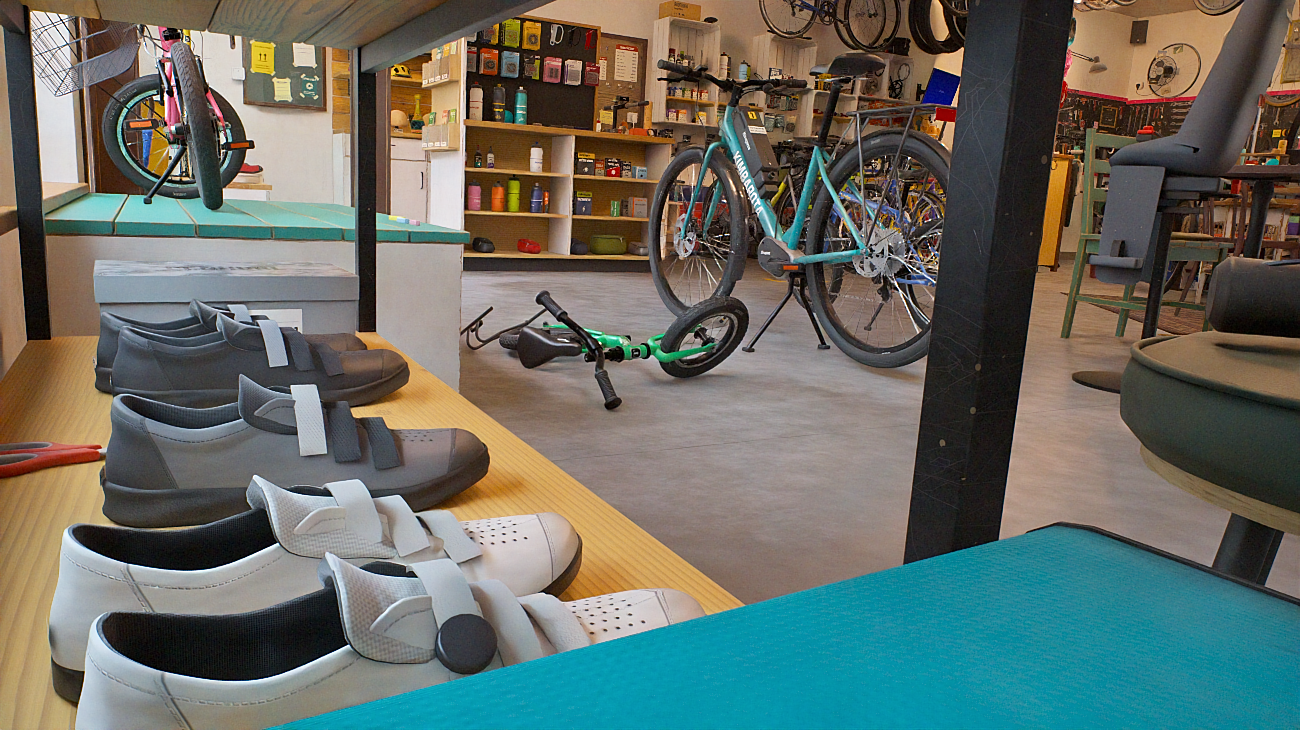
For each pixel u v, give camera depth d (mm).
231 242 1716
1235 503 451
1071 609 172
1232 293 501
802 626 158
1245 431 427
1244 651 159
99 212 1851
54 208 1803
